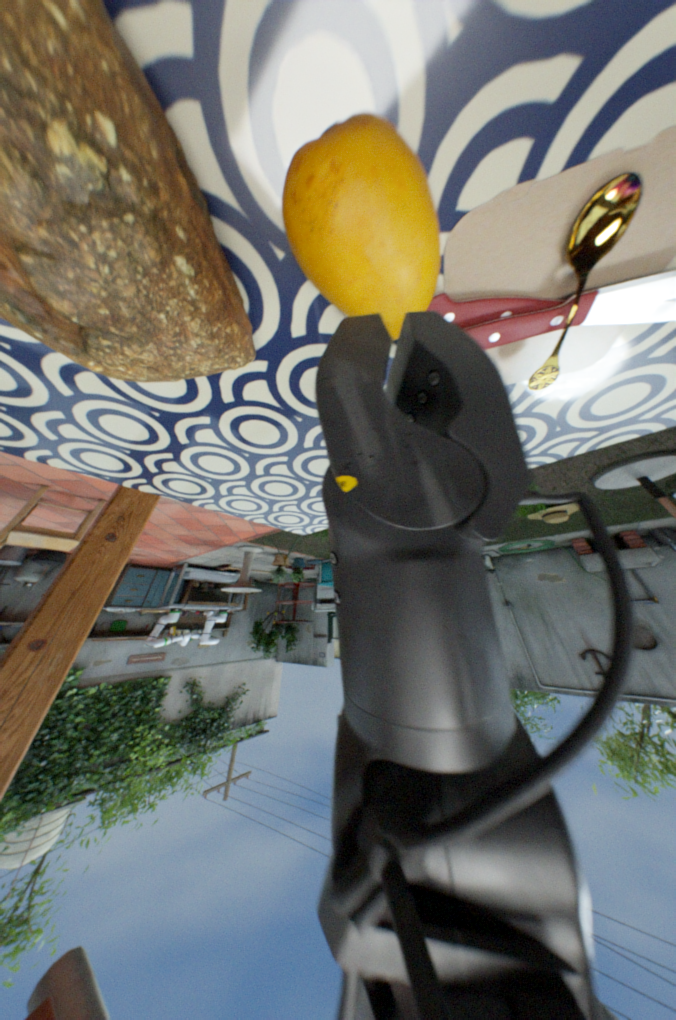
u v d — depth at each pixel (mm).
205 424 310
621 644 81
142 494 1144
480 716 81
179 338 159
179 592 4455
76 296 127
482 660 85
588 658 2919
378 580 90
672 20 104
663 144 130
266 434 328
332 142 104
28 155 95
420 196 118
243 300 182
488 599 95
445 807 79
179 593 4449
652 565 2914
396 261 134
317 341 220
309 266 141
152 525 2596
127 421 304
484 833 75
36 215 105
